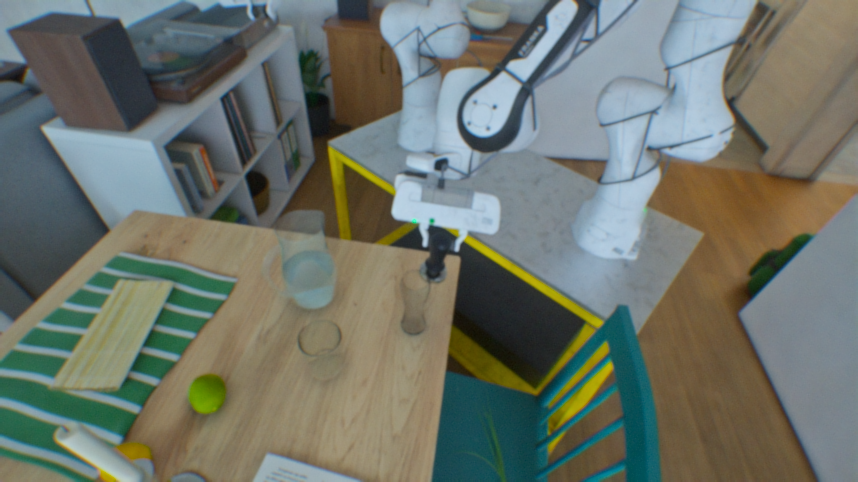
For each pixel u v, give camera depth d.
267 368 0.767
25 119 1.274
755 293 1.937
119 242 0.971
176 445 0.664
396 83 2.287
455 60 2.155
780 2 3.046
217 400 0.681
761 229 2.354
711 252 2.190
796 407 1.518
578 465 1.388
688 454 1.435
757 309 1.778
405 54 1.125
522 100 0.570
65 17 1.166
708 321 1.858
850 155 3.042
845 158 3.004
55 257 1.392
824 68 2.569
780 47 2.979
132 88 1.254
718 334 1.810
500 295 1.480
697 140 0.746
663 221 1.118
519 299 1.472
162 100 1.432
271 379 0.752
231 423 0.693
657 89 0.784
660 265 0.996
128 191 1.410
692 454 1.436
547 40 0.548
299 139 2.454
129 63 1.233
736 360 1.720
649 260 1.006
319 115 2.658
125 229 1.003
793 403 1.533
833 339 1.412
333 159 1.337
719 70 0.704
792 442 1.487
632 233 0.960
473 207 0.755
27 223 1.286
